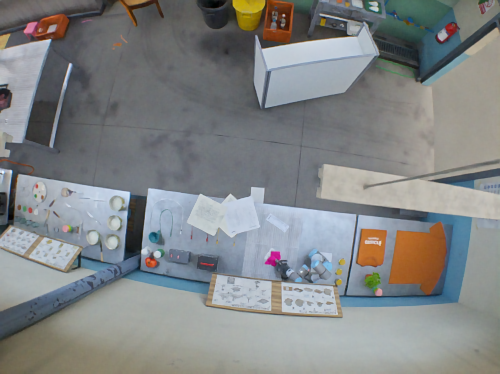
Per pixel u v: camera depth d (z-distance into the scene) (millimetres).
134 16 3409
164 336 1395
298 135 3490
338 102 3518
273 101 3278
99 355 1029
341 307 2254
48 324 1133
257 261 2603
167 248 2615
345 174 986
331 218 2627
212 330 1589
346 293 2579
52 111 3536
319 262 2186
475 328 1516
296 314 1981
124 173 3468
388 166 3462
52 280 1760
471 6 2099
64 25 3628
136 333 1353
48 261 2045
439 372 1027
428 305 2247
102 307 1576
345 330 1735
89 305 1547
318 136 3489
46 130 3517
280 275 2594
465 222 2421
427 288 2565
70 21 3645
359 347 1456
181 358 1193
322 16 3296
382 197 980
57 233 2624
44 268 1955
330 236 2616
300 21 3602
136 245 3408
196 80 3544
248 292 2136
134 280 2302
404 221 2620
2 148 1016
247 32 3590
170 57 3570
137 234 3418
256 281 2245
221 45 3577
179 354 1229
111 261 2606
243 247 2614
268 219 2628
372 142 3483
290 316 1980
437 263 2582
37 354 843
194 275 2597
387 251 2602
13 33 3664
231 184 3454
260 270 2598
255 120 3504
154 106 3524
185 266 2603
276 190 3447
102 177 3466
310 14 3483
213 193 3448
